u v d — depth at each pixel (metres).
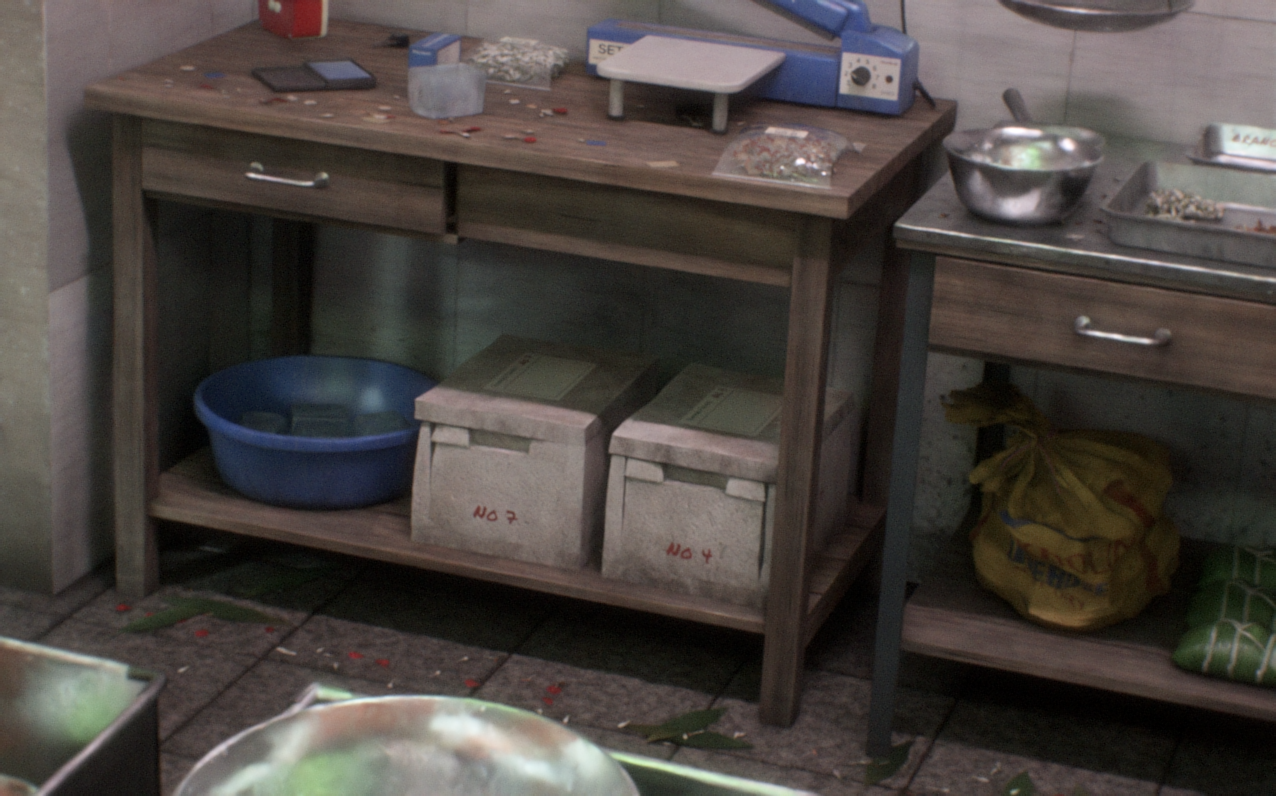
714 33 3.877
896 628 3.533
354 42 4.033
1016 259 3.319
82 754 1.492
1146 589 3.643
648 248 3.534
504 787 1.464
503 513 3.778
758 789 1.461
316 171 3.638
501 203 3.583
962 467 4.066
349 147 3.611
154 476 3.910
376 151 3.600
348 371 4.178
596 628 3.932
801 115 3.765
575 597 3.726
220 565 4.066
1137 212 3.458
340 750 1.464
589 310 4.189
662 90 3.857
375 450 3.886
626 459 3.696
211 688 3.682
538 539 3.772
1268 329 3.243
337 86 3.746
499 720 1.463
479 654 3.828
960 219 3.387
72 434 3.906
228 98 3.674
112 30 3.830
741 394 3.855
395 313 4.300
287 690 3.689
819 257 3.450
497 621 3.935
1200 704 3.464
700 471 3.674
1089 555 3.584
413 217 3.611
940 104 3.870
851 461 4.121
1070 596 3.601
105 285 3.927
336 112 3.635
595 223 3.548
